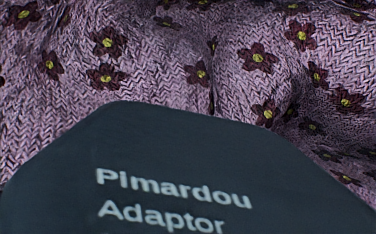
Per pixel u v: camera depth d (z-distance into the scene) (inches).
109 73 6.12
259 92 6.27
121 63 6.15
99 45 6.10
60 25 6.13
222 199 3.14
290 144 3.89
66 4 6.17
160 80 6.12
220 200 3.13
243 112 6.23
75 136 3.28
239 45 6.39
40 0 6.01
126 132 3.44
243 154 3.60
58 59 6.07
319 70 6.39
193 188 3.15
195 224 2.91
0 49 5.81
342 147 7.35
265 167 3.55
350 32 6.38
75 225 2.70
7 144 5.57
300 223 3.16
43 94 5.90
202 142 3.58
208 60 6.46
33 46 5.94
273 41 6.30
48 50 6.07
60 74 6.06
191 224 2.90
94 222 2.73
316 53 6.32
